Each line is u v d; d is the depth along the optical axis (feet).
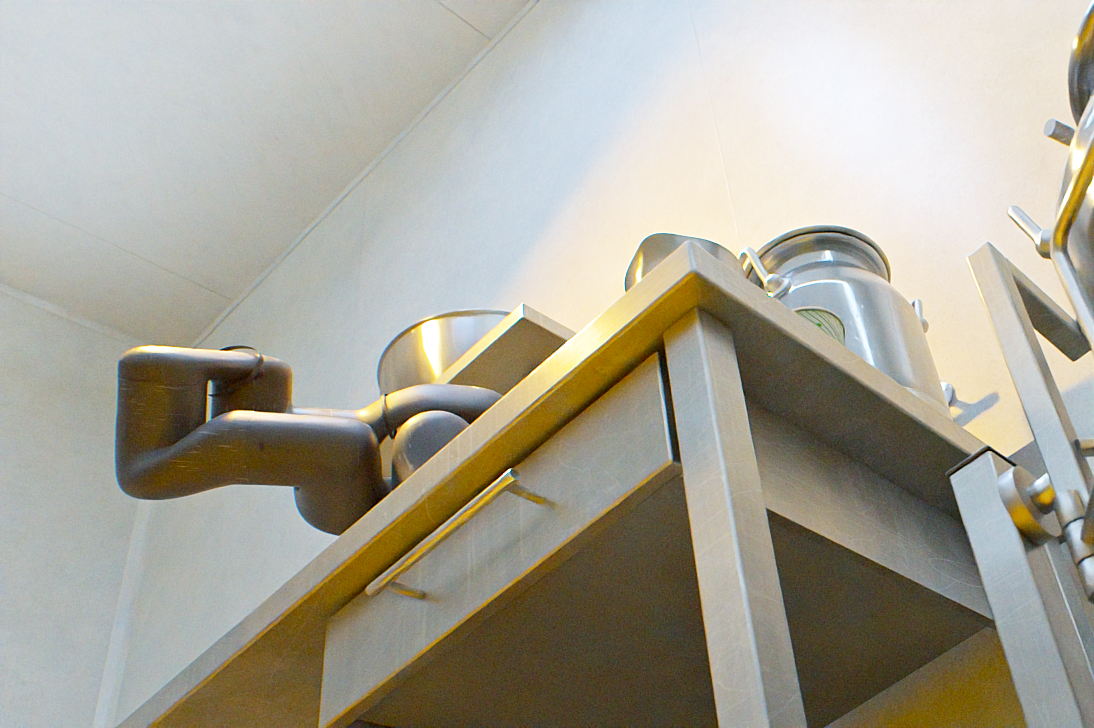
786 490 3.288
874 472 3.819
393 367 6.182
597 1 9.271
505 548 3.197
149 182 10.364
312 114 10.286
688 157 7.539
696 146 7.533
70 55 9.387
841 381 3.452
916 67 6.480
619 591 3.341
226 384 4.678
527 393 3.237
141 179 10.324
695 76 7.891
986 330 5.394
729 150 7.283
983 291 3.113
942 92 6.260
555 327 5.630
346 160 10.699
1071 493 2.613
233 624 8.807
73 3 9.104
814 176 6.649
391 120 10.521
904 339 4.367
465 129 9.833
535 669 3.530
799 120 6.956
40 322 10.836
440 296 8.887
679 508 3.128
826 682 4.069
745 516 2.713
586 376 3.168
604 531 3.118
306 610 3.599
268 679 3.811
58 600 9.644
